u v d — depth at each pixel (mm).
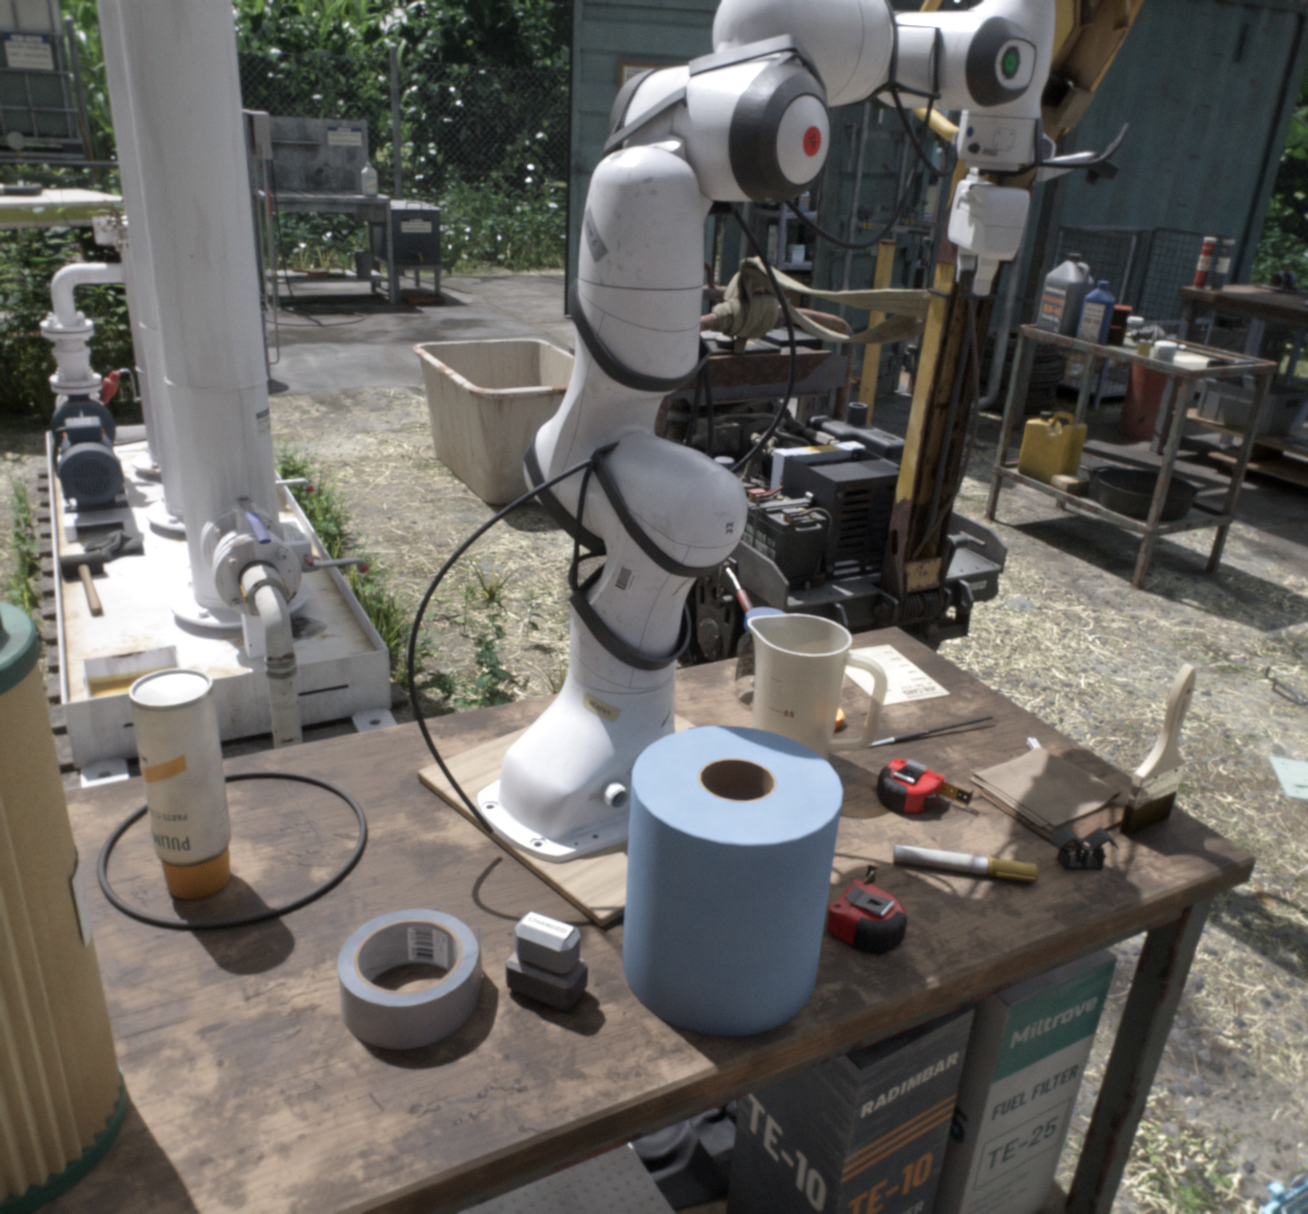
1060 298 4219
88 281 3566
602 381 956
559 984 879
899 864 1097
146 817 1098
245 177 2480
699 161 926
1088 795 1211
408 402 5942
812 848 827
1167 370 3814
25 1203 705
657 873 845
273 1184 739
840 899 1001
